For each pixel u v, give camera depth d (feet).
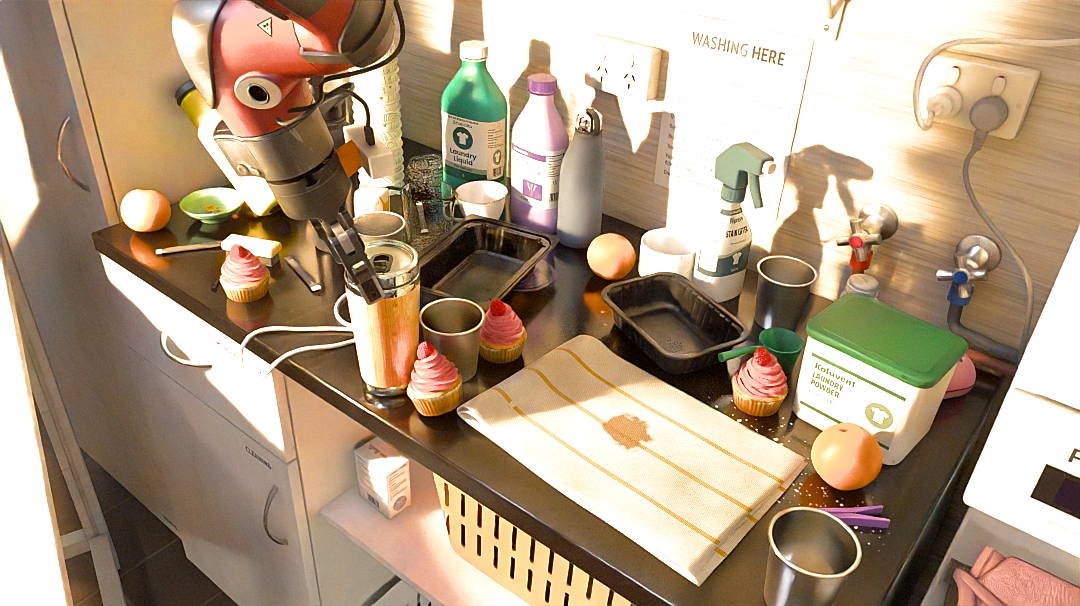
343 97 3.804
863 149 3.642
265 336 3.603
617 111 4.380
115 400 5.601
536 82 4.084
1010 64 3.144
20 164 4.919
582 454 3.035
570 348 3.507
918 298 3.758
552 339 3.665
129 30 4.151
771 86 3.782
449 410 3.163
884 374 2.919
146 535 6.379
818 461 2.917
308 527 4.267
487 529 3.690
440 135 5.315
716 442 3.119
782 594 2.437
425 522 4.211
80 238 4.789
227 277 3.769
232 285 3.752
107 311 4.997
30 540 2.540
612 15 4.165
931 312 3.746
